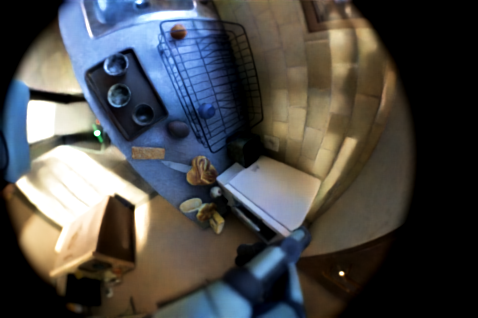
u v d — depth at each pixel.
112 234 0.604
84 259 0.265
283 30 0.162
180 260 0.575
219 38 0.306
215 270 0.473
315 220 0.426
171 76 0.294
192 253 0.608
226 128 0.469
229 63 0.378
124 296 0.292
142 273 0.492
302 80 0.231
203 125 0.429
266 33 0.206
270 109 0.410
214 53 0.328
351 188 0.194
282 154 0.486
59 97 0.276
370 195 0.083
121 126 0.265
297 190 0.335
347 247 0.077
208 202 0.632
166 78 0.288
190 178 0.422
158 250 0.666
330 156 0.264
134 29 0.161
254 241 0.560
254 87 0.407
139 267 0.537
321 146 0.286
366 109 0.099
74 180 0.690
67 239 0.416
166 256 0.615
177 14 0.190
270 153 0.559
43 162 0.399
